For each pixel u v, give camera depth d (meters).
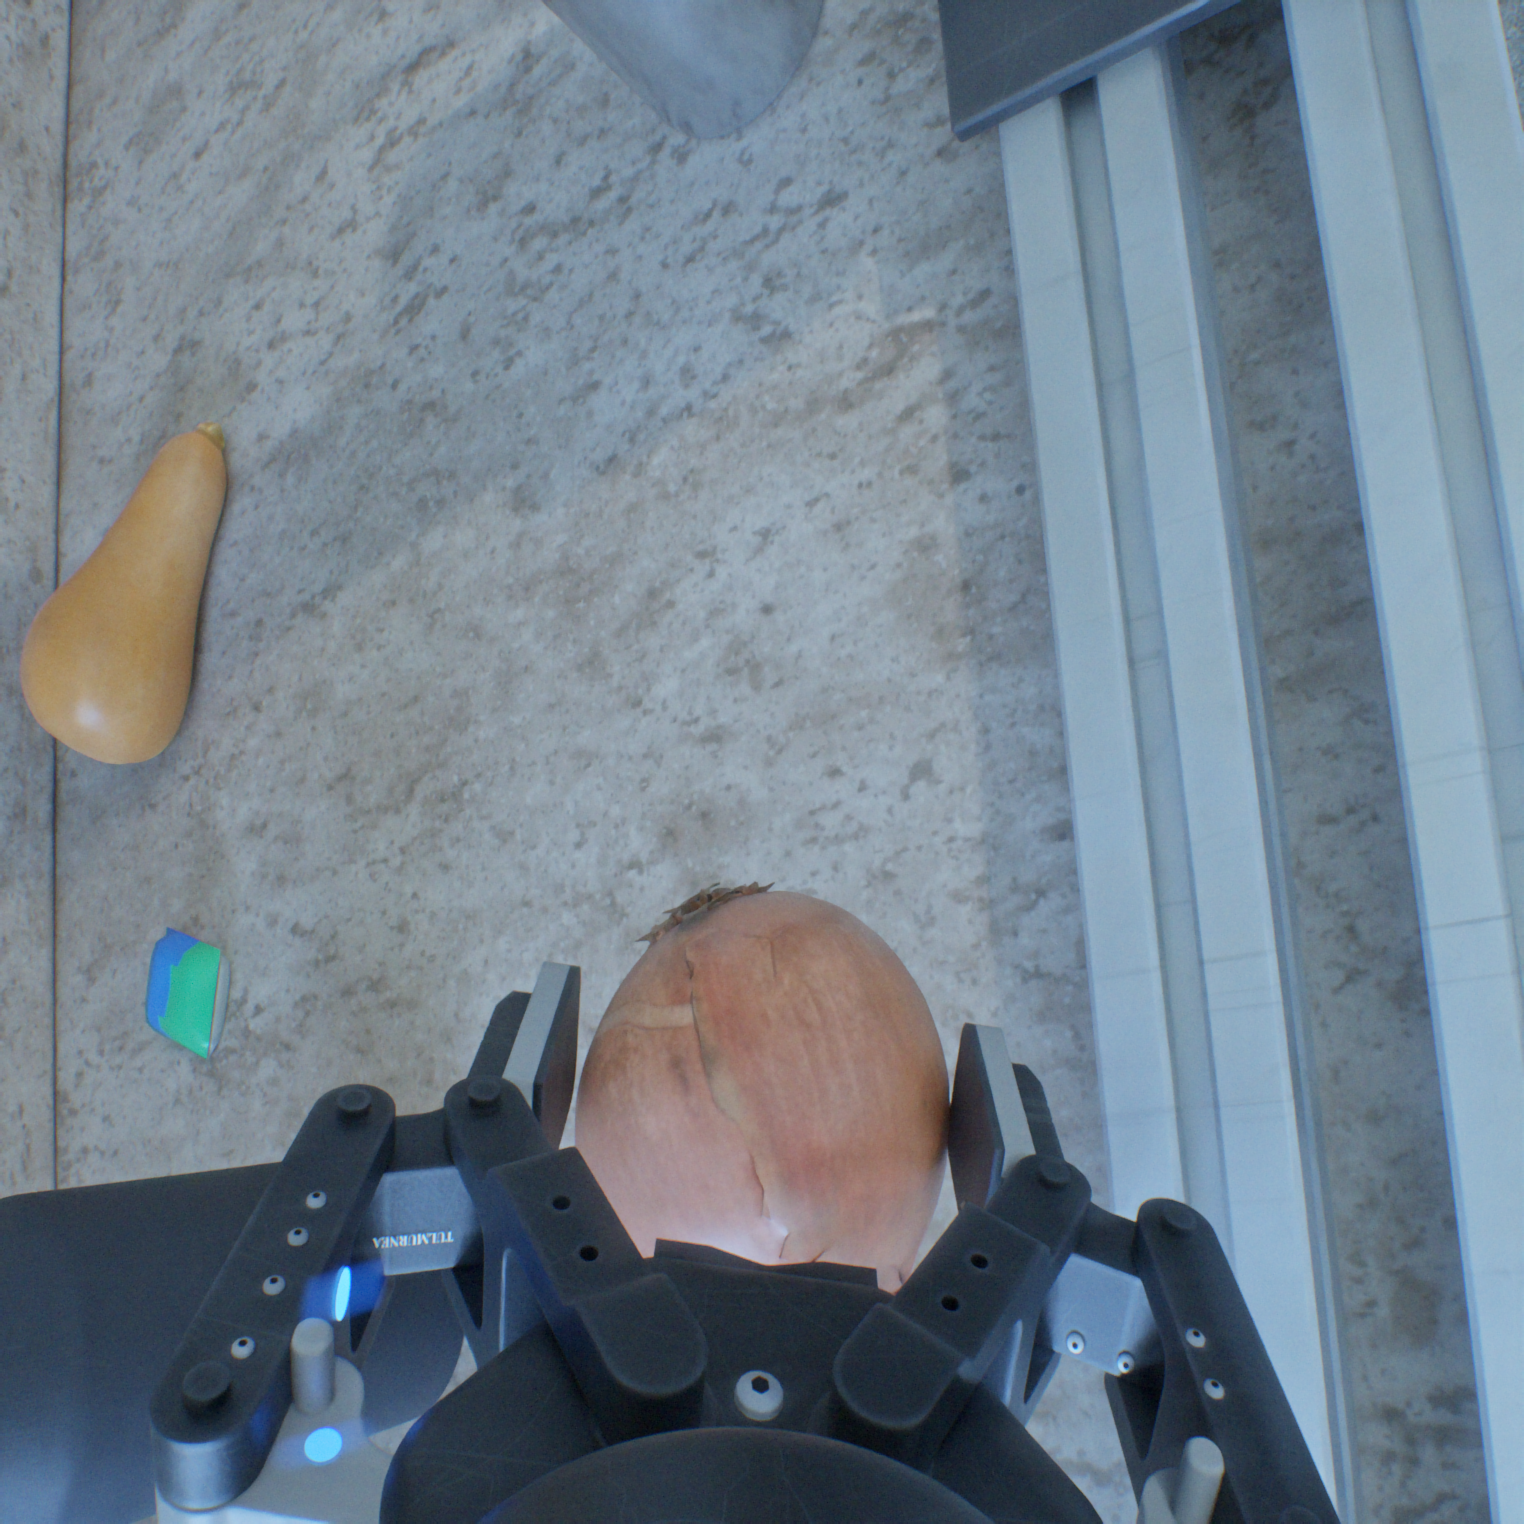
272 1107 0.469
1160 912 0.258
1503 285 0.226
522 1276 0.161
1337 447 0.278
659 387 0.392
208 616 0.522
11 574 0.577
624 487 0.397
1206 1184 0.248
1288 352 0.286
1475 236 0.229
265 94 0.537
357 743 0.459
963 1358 0.138
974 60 0.286
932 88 0.346
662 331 0.394
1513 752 0.225
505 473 0.428
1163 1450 0.159
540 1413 0.135
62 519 0.604
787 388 0.365
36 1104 0.548
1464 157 0.231
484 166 0.449
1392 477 0.234
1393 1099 0.260
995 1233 0.162
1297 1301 0.231
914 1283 0.151
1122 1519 0.283
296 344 0.505
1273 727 0.277
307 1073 0.459
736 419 0.374
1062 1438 0.292
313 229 0.506
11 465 0.585
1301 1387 0.229
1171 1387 0.158
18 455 0.589
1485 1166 0.215
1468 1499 0.245
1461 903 0.221
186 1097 0.501
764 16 0.351
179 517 0.495
